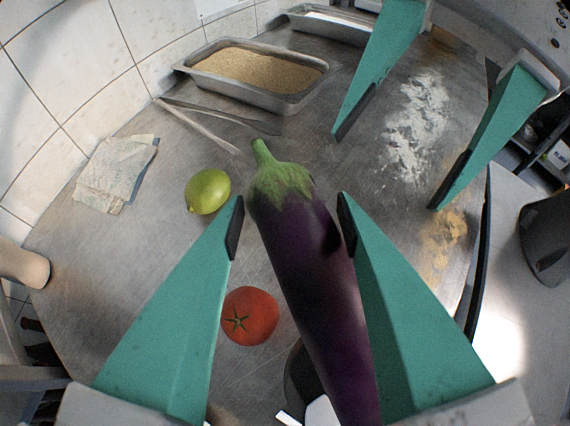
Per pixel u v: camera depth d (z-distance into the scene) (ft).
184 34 1.395
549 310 1.015
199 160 1.223
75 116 1.080
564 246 0.903
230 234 0.287
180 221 1.065
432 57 1.818
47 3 0.498
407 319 0.164
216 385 0.755
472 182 1.118
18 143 0.803
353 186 1.117
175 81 1.618
